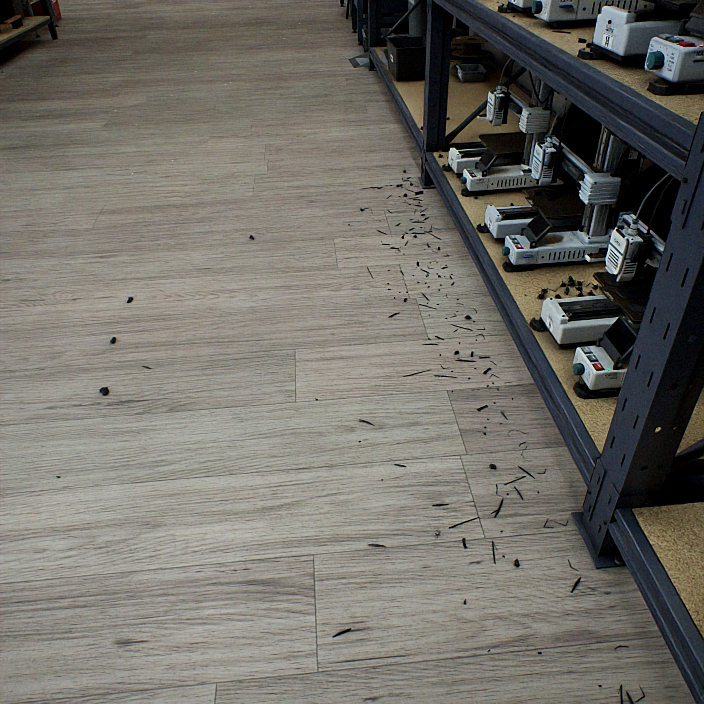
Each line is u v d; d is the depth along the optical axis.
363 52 4.176
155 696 0.839
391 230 1.973
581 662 0.861
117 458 1.199
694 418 1.062
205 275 1.770
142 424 1.275
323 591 0.959
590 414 1.077
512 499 1.093
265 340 1.504
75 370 1.427
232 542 1.036
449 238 1.917
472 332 1.508
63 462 1.194
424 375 1.379
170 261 1.844
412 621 0.916
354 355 1.445
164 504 1.105
